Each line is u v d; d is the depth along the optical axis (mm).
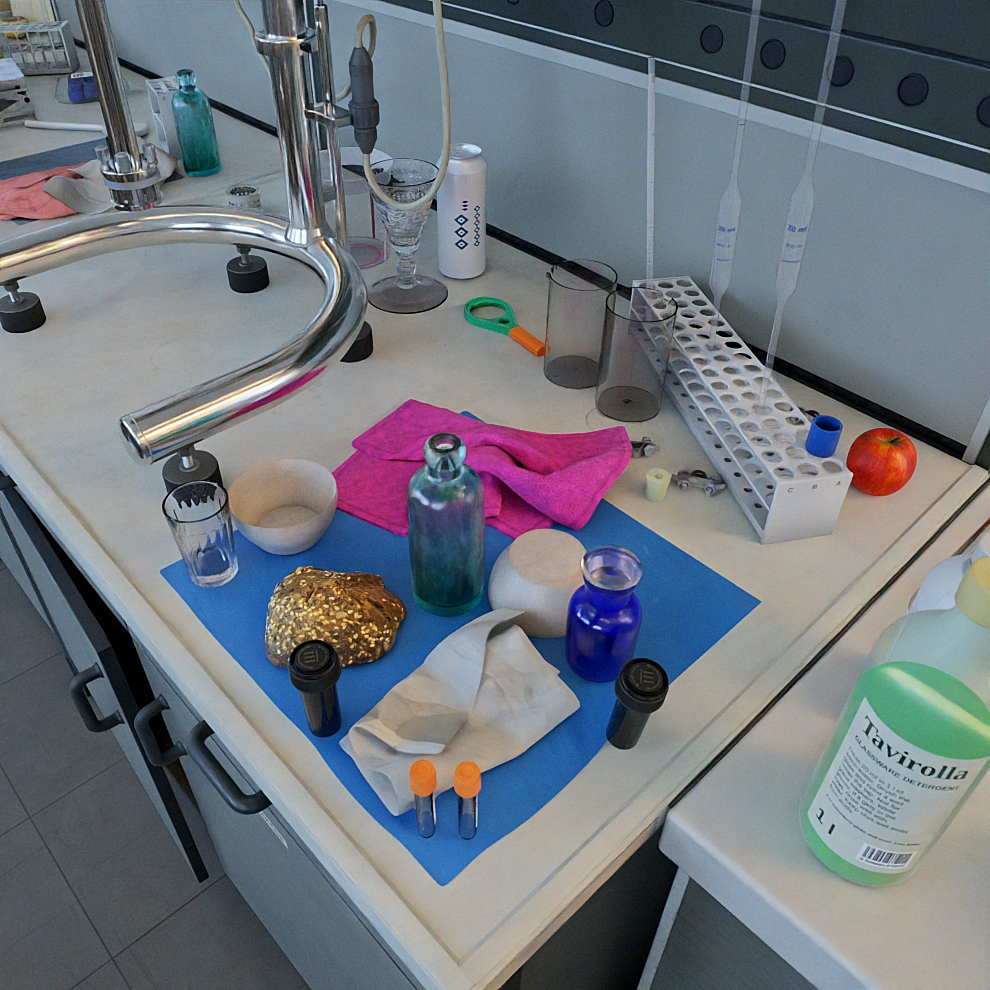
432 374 1043
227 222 1131
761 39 890
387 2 1276
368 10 1318
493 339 1105
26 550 1316
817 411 973
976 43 749
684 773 641
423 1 1220
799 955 575
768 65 897
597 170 1131
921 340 911
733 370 1058
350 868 583
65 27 1939
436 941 548
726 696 696
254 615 753
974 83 765
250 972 1370
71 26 2153
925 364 920
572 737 665
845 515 861
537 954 695
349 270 1009
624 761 651
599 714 681
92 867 1494
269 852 954
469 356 1074
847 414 992
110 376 1033
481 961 539
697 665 720
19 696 1761
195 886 1473
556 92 1123
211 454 872
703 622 754
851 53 831
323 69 992
